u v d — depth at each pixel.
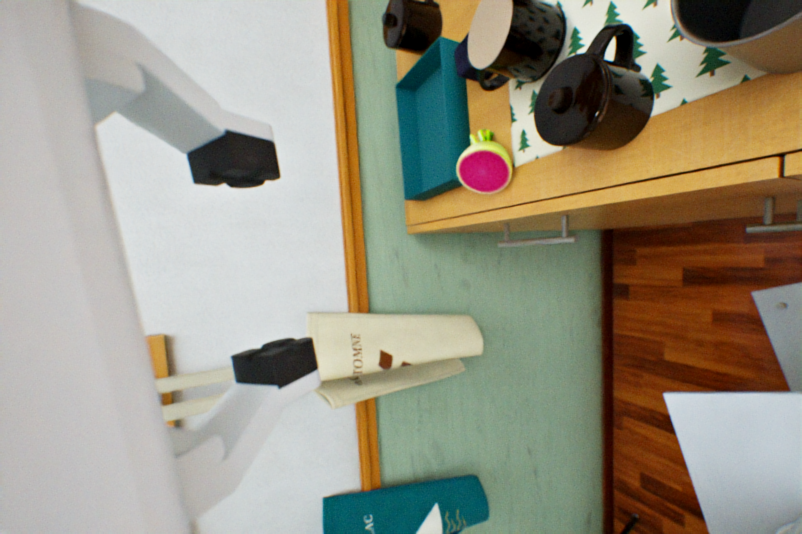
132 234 0.623
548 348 1.188
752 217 0.973
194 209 0.667
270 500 0.765
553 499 1.245
